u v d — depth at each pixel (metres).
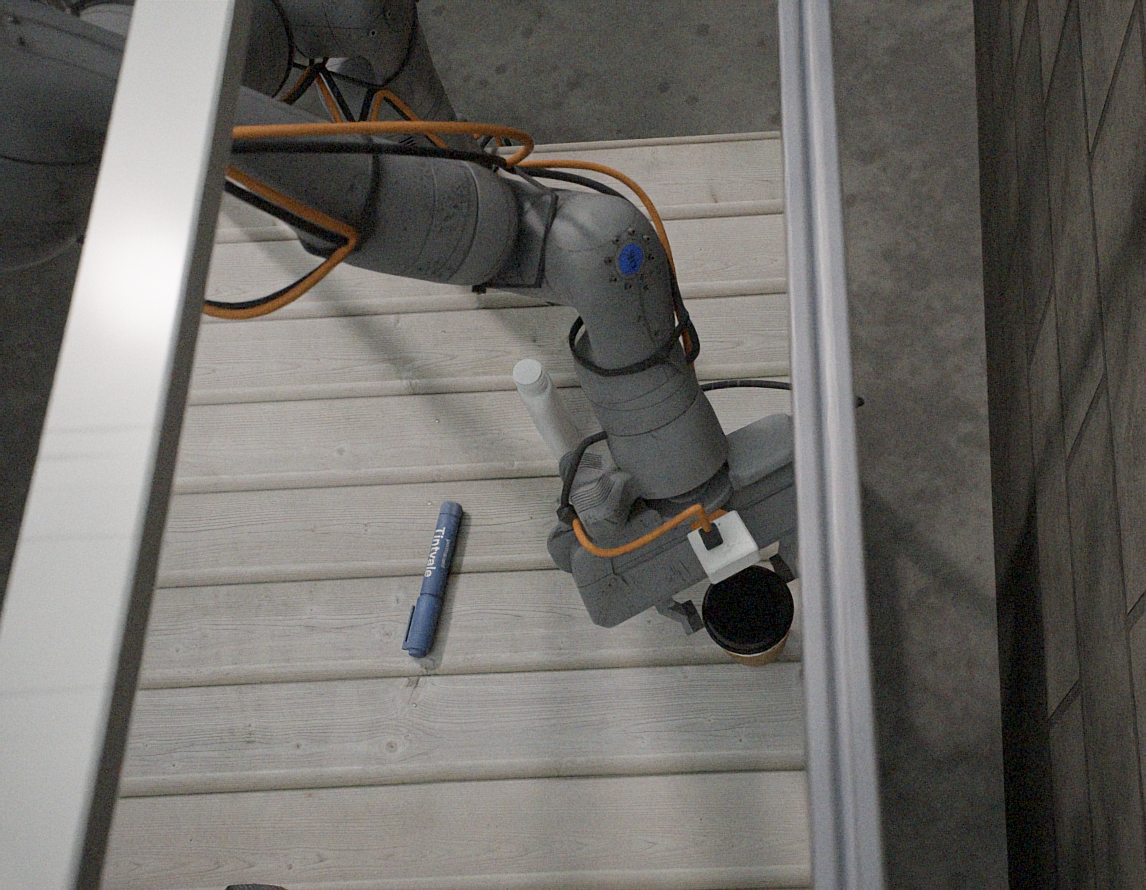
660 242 0.768
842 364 0.410
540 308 1.146
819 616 0.377
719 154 1.202
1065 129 1.236
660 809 0.966
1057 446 1.266
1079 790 1.139
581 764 0.983
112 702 0.366
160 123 0.444
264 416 1.118
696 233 1.169
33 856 0.347
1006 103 1.714
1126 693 0.947
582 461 0.871
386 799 0.981
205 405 1.125
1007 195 1.692
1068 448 1.202
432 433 1.102
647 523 0.864
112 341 0.410
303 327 1.152
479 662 1.019
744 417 1.092
